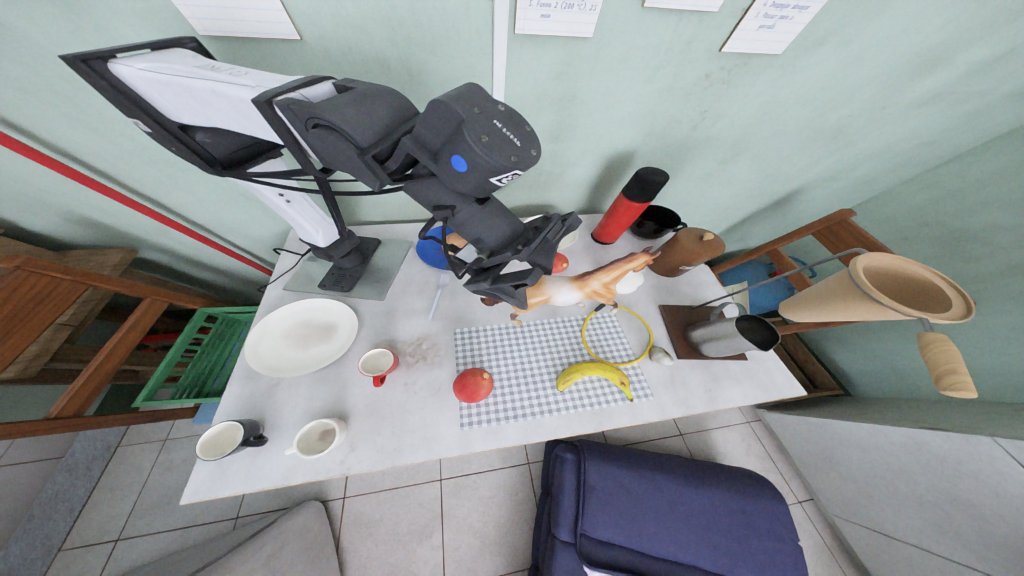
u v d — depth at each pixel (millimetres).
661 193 792
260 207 633
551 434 453
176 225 595
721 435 1100
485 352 529
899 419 770
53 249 676
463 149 150
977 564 628
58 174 488
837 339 1139
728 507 768
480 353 527
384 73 404
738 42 422
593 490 751
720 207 915
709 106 532
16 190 508
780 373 547
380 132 178
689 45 422
